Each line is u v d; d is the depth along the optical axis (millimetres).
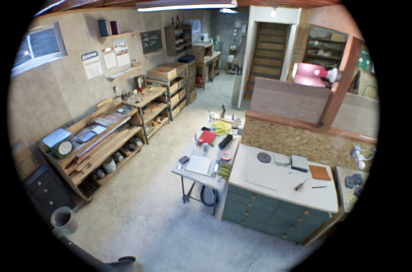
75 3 1382
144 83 3107
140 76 2965
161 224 1825
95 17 2050
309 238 1437
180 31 4161
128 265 1342
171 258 1513
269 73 4561
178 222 1847
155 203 2056
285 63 3238
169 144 3014
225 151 1791
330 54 4897
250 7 2917
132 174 2450
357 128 1252
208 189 2225
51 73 1722
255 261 1450
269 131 1559
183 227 1797
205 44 4523
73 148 1677
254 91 1518
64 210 1676
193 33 4859
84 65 2093
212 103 4339
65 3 1434
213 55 5354
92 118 2123
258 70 4651
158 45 3467
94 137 1871
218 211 1955
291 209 1272
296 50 2944
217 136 2068
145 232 1741
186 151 1854
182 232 1748
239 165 1523
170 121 3653
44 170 1525
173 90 3417
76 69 2003
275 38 4794
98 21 2076
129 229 1762
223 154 1782
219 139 2019
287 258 1422
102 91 2464
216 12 5795
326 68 5044
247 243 1618
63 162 1547
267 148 1667
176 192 2193
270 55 4709
